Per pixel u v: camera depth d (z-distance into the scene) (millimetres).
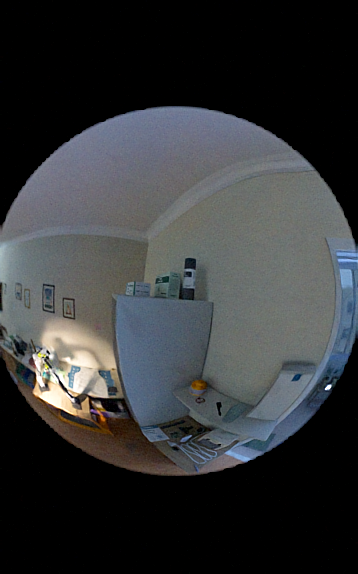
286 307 286
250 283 446
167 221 1158
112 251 1427
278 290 326
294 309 250
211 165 369
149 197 819
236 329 482
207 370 576
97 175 330
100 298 1357
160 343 459
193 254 798
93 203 704
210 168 405
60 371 576
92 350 1229
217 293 606
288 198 156
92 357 1209
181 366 513
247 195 391
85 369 1019
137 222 1271
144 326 427
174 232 1056
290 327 253
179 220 1000
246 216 436
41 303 742
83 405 306
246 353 407
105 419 440
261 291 397
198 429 308
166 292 758
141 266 1658
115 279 1468
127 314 395
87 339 1209
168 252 1115
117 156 201
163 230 1289
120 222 1224
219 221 600
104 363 1301
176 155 305
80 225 1025
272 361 279
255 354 366
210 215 663
